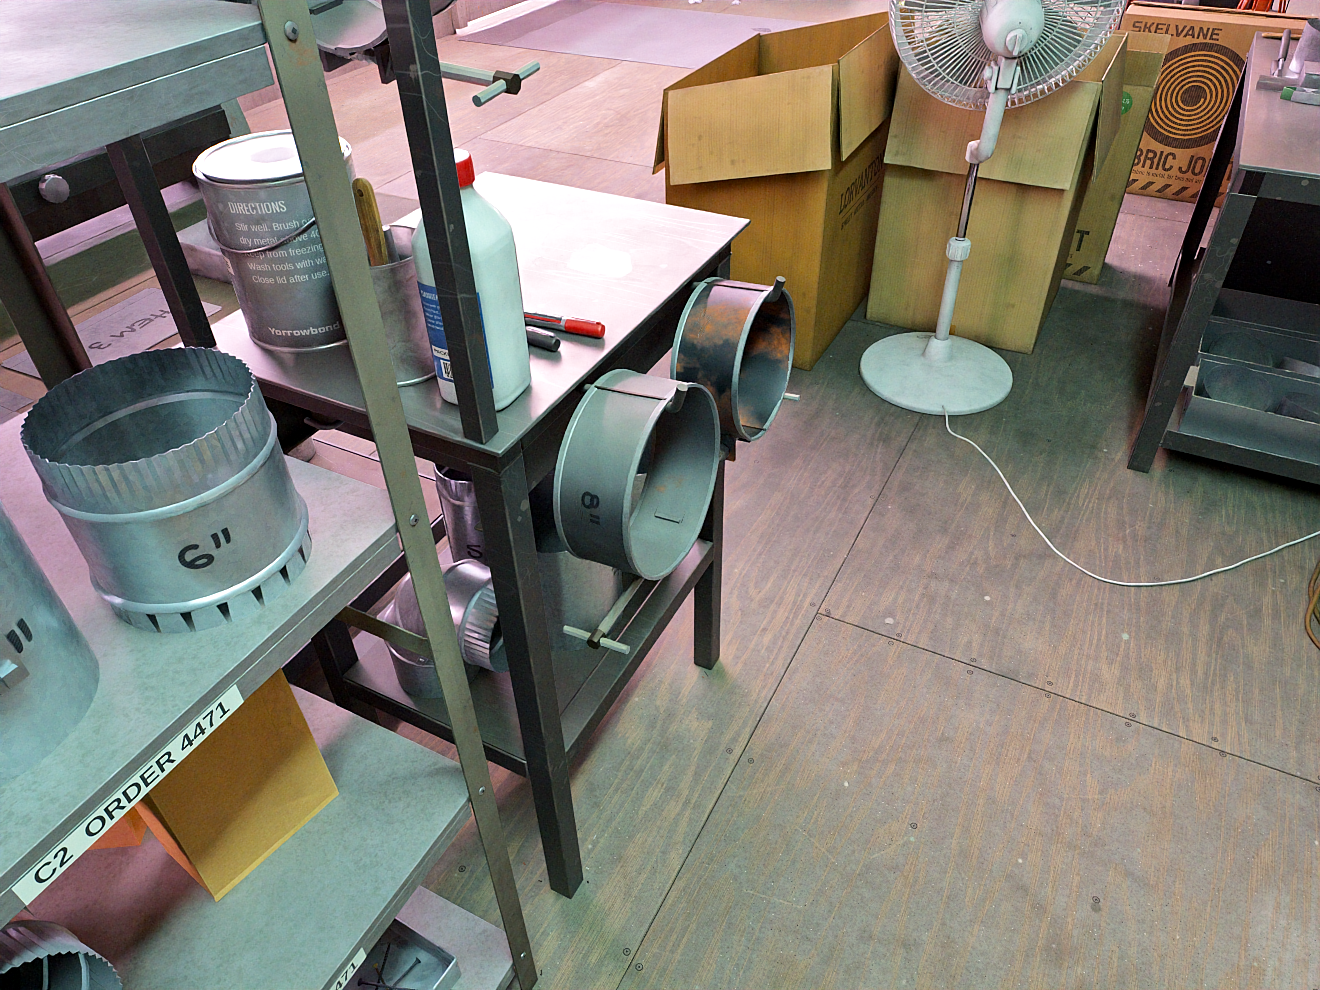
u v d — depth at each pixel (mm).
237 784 895
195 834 886
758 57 2841
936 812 1581
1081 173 2437
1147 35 2759
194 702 635
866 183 2639
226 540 655
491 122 4450
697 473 1156
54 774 592
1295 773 1625
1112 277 3085
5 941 618
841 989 1362
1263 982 1358
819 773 1645
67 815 570
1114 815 1570
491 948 1299
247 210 930
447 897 1482
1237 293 2596
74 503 613
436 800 1027
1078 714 1731
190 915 932
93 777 590
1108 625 1900
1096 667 1816
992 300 2671
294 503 720
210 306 1291
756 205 2447
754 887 1485
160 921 928
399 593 1281
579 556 1061
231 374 709
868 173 2629
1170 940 1408
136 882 960
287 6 543
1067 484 2253
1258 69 2303
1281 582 1984
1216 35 3214
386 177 3920
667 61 5196
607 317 1082
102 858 982
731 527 2156
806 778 1637
